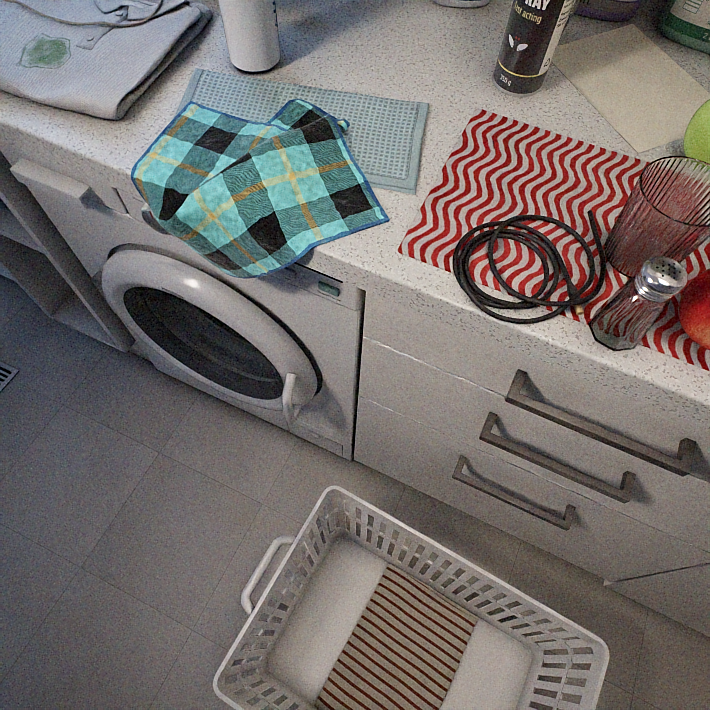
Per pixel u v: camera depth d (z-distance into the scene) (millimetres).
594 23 752
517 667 1170
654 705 1151
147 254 848
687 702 1156
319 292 727
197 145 613
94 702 1128
